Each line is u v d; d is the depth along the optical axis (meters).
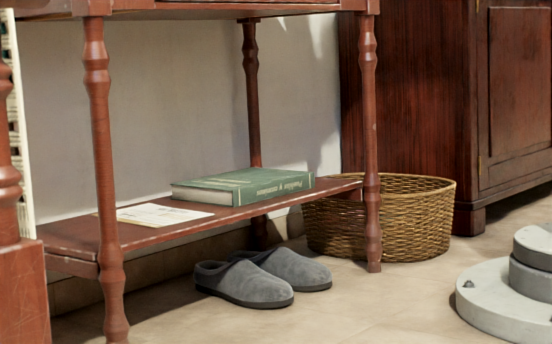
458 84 2.226
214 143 2.102
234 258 1.946
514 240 1.650
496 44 2.314
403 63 2.320
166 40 1.960
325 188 1.887
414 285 1.849
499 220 2.456
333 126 2.485
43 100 1.711
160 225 1.560
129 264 1.898
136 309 1.772
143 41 1.907
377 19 2.353
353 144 2.461
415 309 1.685
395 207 2.001
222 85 2.113
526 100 2.487
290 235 2.341
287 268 1.859
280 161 2.305
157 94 1.947
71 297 1.780
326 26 2.433
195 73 2.038
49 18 1.552
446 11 2.218
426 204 2.009
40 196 1.718
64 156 1.758
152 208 1.739
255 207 1.704
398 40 2.320
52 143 1.733
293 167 2.350
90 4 1.283
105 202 1.340
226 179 1.854
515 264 1.610
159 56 1.946
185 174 2.030
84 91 1.788
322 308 1.720
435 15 2.240
